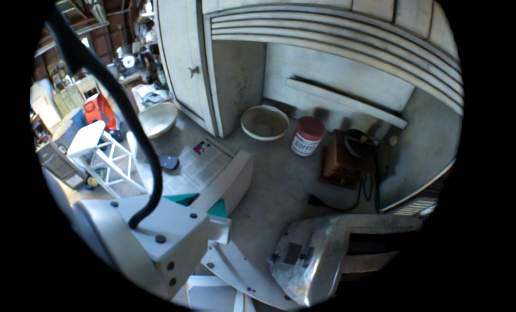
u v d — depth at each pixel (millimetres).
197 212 69
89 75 1808
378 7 60
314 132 328
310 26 136
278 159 373
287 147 415
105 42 1973
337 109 408
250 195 272
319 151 387
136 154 336
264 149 411
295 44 160
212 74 311
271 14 160
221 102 367
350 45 114
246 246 154
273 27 170
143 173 281
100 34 1714
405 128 189
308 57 400
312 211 215
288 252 75
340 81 361
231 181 152
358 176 226
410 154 134
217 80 322
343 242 56
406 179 111
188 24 252
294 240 113
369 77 285
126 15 2190
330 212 200
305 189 274
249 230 190
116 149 1070
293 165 349
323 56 364
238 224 203
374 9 64
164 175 294
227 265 110
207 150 400
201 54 279
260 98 605
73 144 301
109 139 625
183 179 296
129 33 2554
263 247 151
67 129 481
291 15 144
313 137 316
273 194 272
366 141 232
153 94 764
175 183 280
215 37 246
